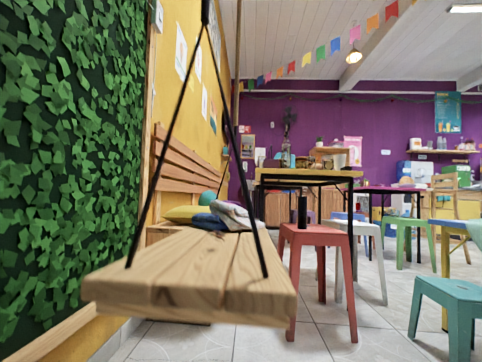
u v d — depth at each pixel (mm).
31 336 495
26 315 482
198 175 2066
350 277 973
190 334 952
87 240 657
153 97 1038
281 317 233
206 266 283
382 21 3121
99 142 692
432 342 972
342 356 858
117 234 796
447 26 3172
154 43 1086
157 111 1142
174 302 221
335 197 4098
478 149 4407
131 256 262
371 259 2266
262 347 891
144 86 962
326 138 4611
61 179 562
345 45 3653
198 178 1930
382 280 1320
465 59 3867
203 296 219
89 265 664
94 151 677
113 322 815
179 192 1529
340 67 4262
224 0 2911
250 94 4758
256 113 4731
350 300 961
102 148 712
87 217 649
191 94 1759
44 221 512
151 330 969
